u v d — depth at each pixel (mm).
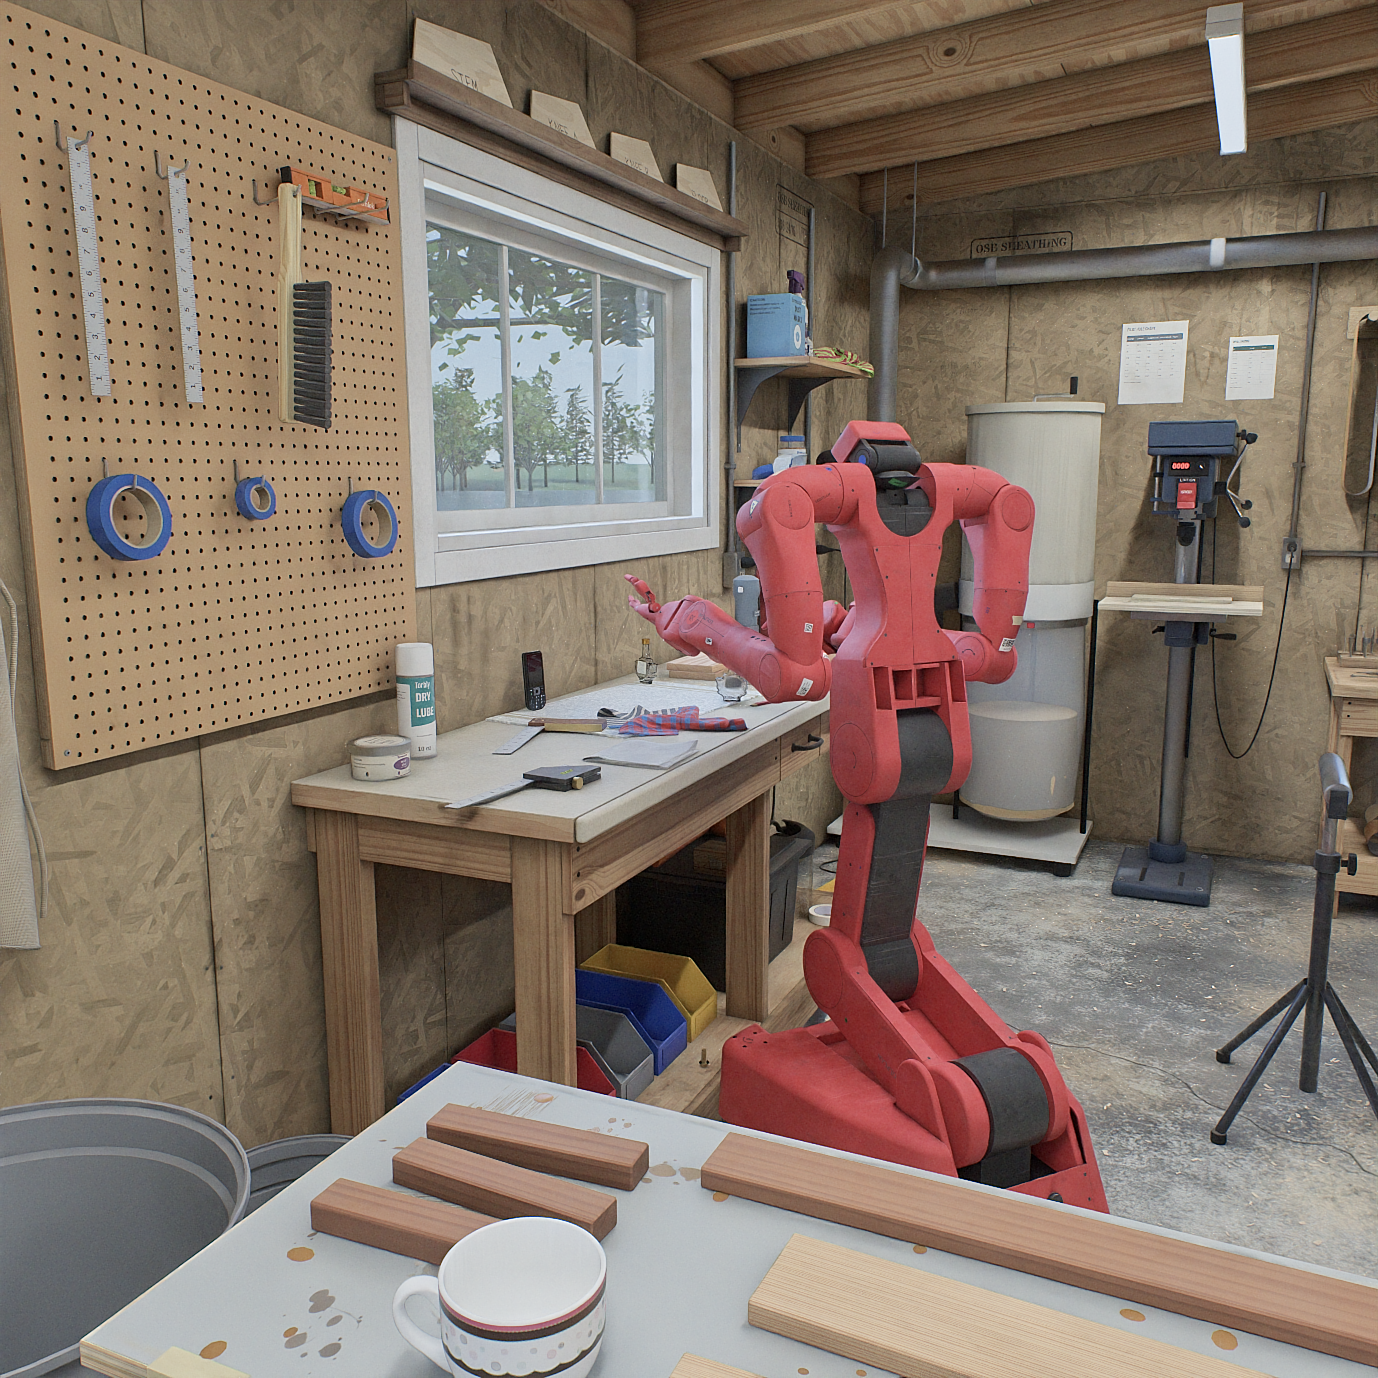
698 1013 2642
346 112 2026
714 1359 838
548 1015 1902
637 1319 877
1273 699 4394
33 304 1514
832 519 2033
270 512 1831
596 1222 955
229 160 1778
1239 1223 2327
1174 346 4348
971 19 3181
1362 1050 2761
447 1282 821
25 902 1491
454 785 1983
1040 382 4554
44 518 1547
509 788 1916
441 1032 2454
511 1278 869
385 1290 909
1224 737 4481
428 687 2154
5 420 1517
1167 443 3875
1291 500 4272
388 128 2123
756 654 1990
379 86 2079
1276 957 3597
